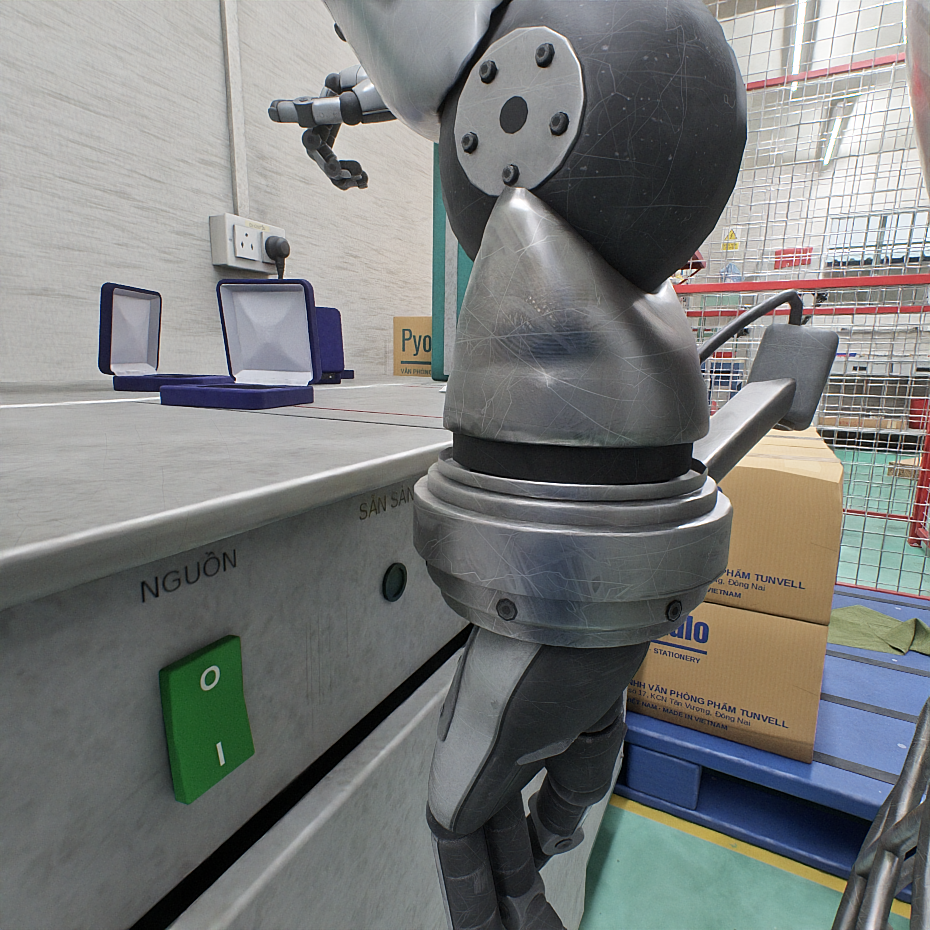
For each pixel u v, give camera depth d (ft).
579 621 0.331
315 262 3.628
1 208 2.180
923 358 16.542
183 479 0.590
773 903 2.928
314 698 0.792
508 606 0.340
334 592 0.806
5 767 0.466
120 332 1.767
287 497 0.589
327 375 2.400
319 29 3.484
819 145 17.044
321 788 0.789
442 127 0.352
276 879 0.673
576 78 0.285
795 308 0.530
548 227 0.304
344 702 0.855
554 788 0.567
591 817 2.579
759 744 3.290
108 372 1.728
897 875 0.857
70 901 0.526
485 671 0.390
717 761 3.263
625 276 0.345
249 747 0.652
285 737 0.749
